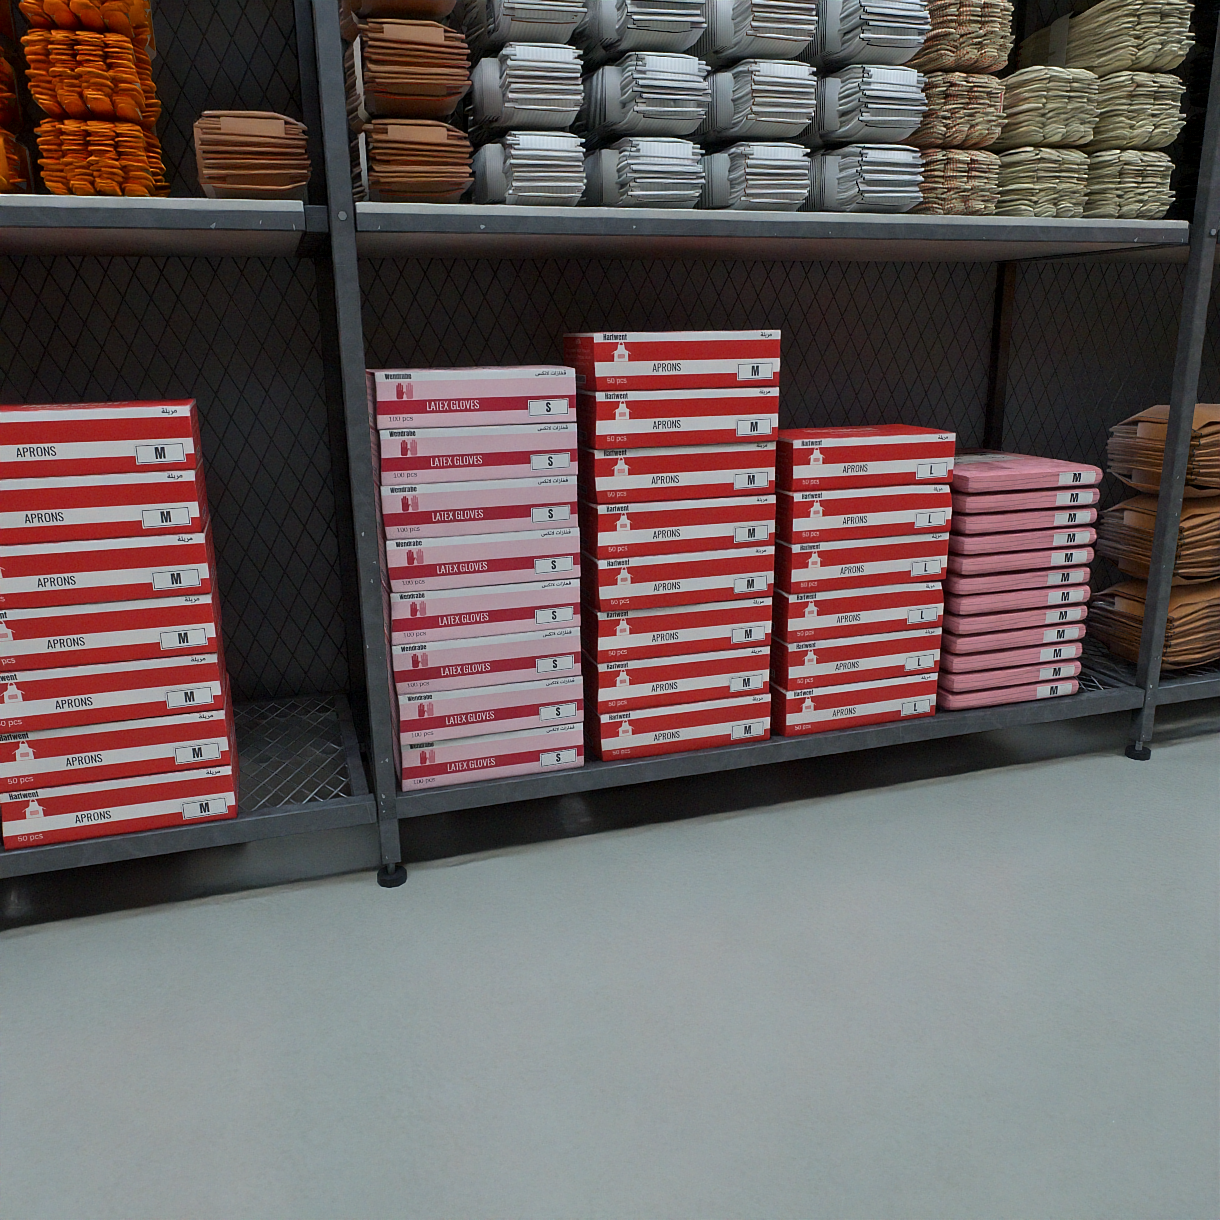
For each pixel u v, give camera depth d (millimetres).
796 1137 902
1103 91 1456
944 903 1265
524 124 1206
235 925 1239
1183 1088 953
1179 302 2050
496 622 1295
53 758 1170
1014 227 1369
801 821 1481
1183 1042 1014
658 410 1294
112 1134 917
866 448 1399
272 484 1608
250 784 1629
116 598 1146
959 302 1899
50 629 1135
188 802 1226
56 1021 1070
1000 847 1399
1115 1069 979
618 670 1369
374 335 1573
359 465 1185
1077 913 1239
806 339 1824
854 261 1791
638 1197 842
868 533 1428
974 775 1624
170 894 1311
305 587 1662
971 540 1487
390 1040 1033
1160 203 1457
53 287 1454
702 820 1488
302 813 1265
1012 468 1523
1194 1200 831
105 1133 918
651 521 1329
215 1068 997
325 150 1097
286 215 1099
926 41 1355
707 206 1338
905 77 1283
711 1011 1070
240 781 1641
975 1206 828
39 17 1031
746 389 1323
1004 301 1877
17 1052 1024
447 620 1274
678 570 1356
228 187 1096
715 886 1311
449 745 1316
